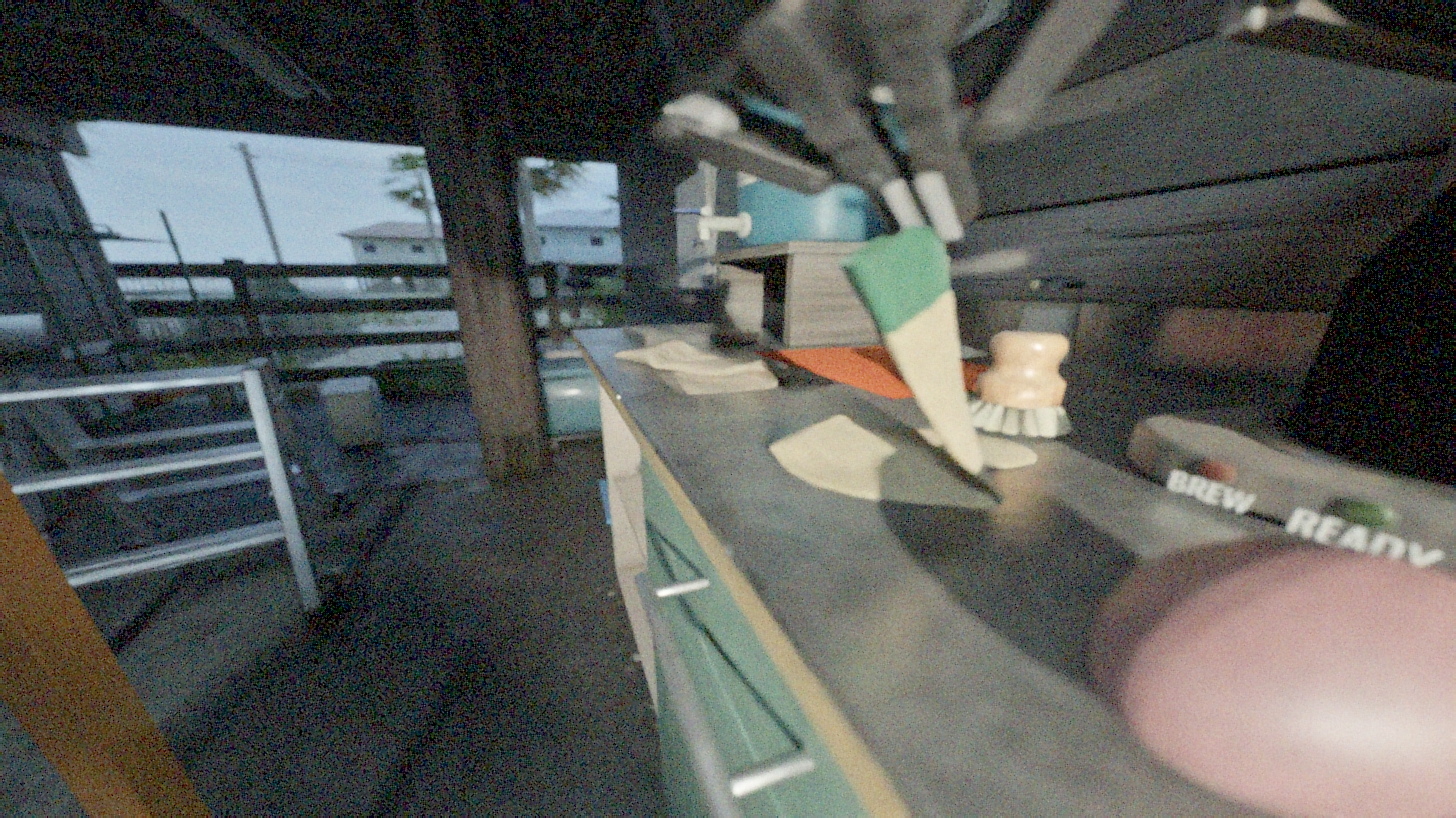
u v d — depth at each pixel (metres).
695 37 0.120
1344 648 0.078
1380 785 0.071
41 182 2.546
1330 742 0.073
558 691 0.957
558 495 1.838
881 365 0.571
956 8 0.105
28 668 0.351
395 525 1.615
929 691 0.118
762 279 1.025
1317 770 0.073
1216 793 0.094
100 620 1.163
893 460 0.261
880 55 0.112
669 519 0.404
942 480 0.236
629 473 1.139
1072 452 0.281
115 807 0.407
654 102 2.395
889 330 0.169
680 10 0.115
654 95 2.380
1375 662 0.076
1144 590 0.102
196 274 3.130
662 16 0.118
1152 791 0.095
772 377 0.459
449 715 0.904
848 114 0.128
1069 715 0.111
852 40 0.115
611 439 1.095
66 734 0.375
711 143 0.150
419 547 1.480
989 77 0.131
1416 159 0.381
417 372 3.686
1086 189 0.606
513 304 1.770
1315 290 0.438
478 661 1.033
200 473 2.064
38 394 0.969
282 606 1.212
